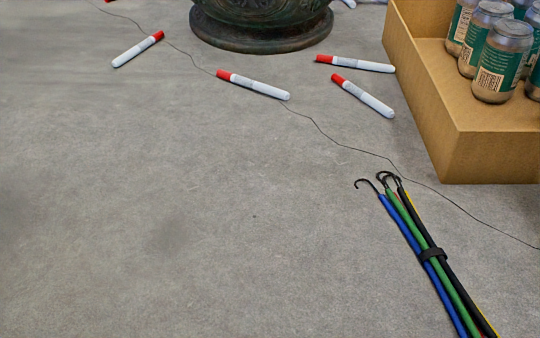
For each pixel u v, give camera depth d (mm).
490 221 631
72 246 588
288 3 867
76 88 846
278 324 516
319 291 547
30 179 674
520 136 630
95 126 766
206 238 601
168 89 849
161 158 712
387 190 648
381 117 799
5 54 929
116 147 729
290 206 645
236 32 941
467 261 582
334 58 912
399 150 736
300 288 550
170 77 879
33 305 527
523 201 660
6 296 535
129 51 915
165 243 594
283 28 940
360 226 621
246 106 815
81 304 529
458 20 894
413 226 600
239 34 940
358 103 828
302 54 950
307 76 890
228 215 631
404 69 843
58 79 867
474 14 824
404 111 813
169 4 1112
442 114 674
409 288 552
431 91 716
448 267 554
